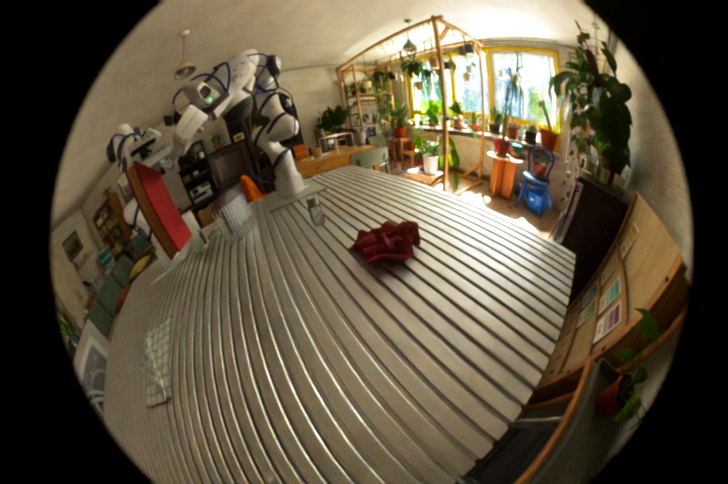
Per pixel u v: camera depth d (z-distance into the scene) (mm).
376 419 179
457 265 383
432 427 158
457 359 230
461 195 2313
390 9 855
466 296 328
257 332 308
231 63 192
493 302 294
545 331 214
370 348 270
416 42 1759
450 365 226
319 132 1777
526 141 1708
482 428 136
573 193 976
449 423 157
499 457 214
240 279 431
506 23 608
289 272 433
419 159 2753
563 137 1261
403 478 101
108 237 1049
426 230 503
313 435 159
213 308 353
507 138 1933
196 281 443
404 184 788
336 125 2993
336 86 2826
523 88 1381
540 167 1481
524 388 158
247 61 215
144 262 1246
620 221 293
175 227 245
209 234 714
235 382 214
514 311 270
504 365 205
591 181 405
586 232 501
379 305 347
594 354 193
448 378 210
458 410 174
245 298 376
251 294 401
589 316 361
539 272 317
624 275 201
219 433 125
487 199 2166
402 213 586
